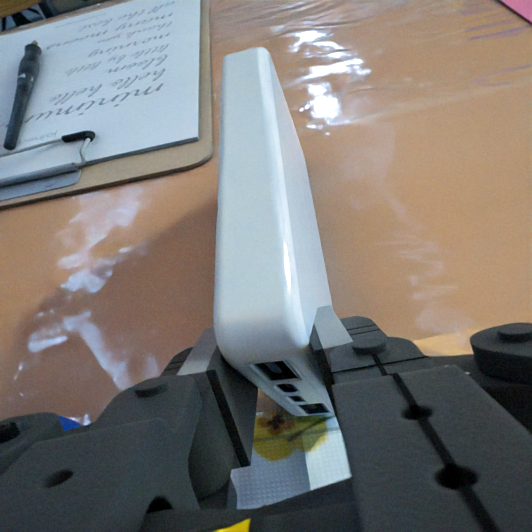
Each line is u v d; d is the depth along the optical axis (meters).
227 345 0.081
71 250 0.206
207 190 0.212
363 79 0.247
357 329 0.094
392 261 0.160
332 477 0.116
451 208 0.170
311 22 0.314
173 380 0.071
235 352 0.081
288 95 0.254
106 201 0.226
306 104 0.243
